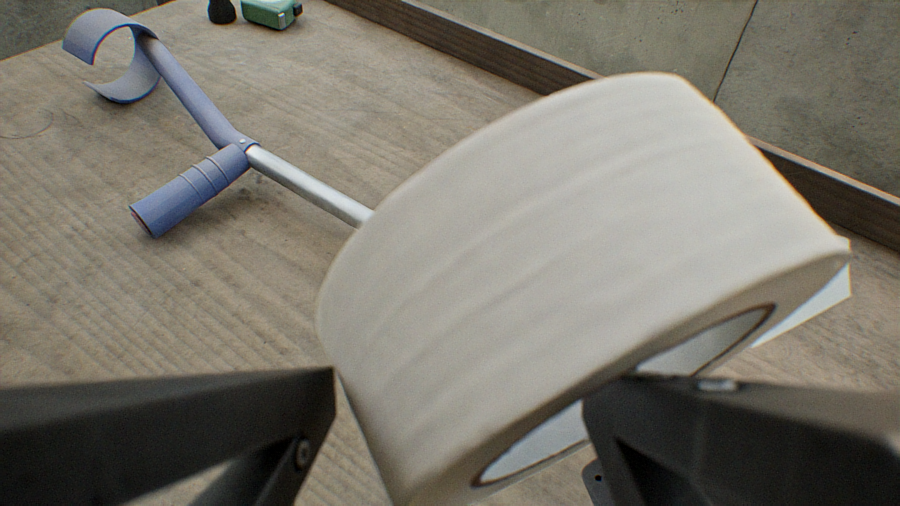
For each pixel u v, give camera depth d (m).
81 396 0.058
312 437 0.102
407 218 0.092
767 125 1.437
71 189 0.600
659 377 0.082
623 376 0.088
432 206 0.091
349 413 0.454
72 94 0.714
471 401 0.081
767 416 0.051
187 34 0.834
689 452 0.067
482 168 0.089
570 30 1.603
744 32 1.356
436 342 0.086
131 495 0.057
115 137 0.663
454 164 0.091
